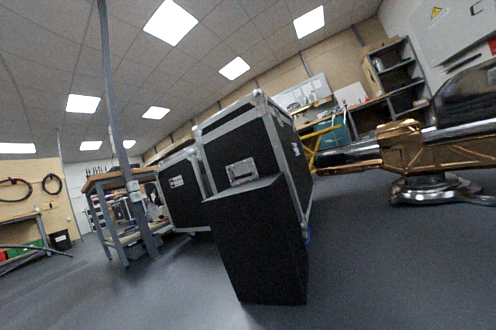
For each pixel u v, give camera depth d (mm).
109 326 440
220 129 760
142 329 414
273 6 1986
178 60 2570
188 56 2561
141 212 1116
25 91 1721
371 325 254
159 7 1527
